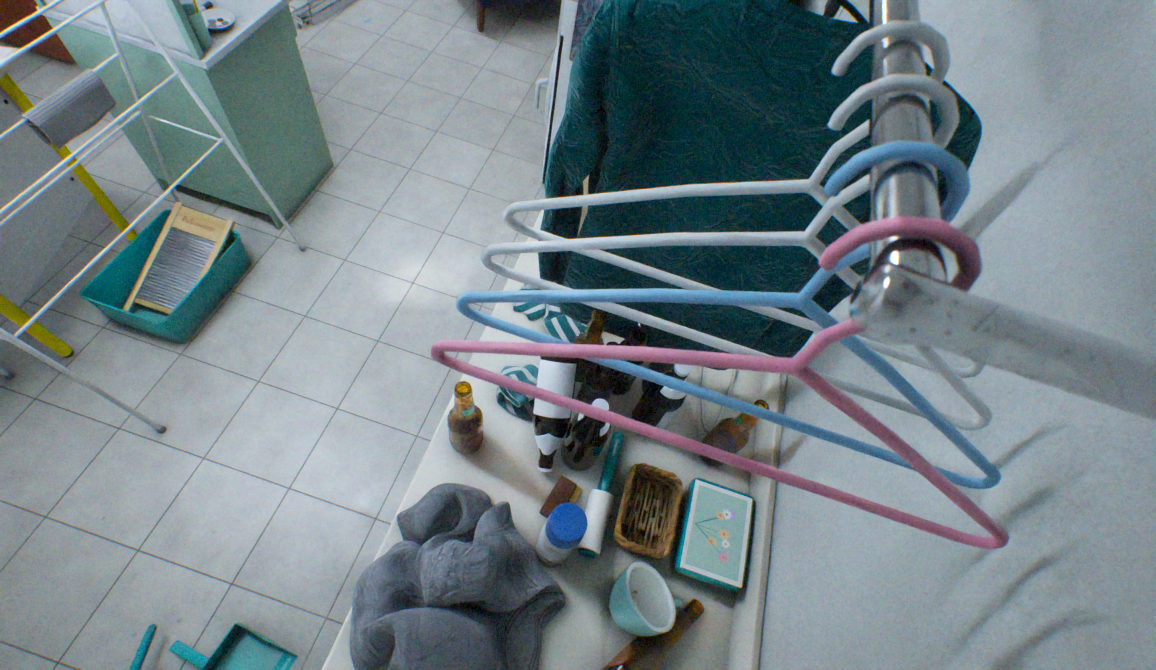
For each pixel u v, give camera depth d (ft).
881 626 1.905
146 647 4.763
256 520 5.618
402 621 2.422
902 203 0.682
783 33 1.786
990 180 2.140
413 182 8.353
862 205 2.172
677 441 1.269
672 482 3.236
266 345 6.627
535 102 7.323
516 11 11.208
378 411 6.406
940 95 0.786
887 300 0.599
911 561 1.866
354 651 2.474
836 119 0.859
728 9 1.780
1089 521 1.317
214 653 4.851
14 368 6.049
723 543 3.039
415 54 9.985
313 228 7.630
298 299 7.017
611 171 2.424
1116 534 1.247
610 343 2.969
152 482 5.659
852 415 0.960
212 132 6.254
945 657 1.597
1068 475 1.409
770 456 3.245
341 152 8.455
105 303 6.346
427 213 8.075
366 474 6.016
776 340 3.049
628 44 1.967
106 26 5.456
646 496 3.235
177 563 5.320
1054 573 1.359
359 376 6.596
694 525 3.067
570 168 2.491
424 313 7.184
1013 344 0.600
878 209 0.708
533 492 3.208
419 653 2.409
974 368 1.458
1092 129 1.717
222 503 5.654
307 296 7.059
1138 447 1.263
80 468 5.628
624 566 3.069
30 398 5.910
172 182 7.048
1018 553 1.476
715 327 3.115
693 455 3.478
